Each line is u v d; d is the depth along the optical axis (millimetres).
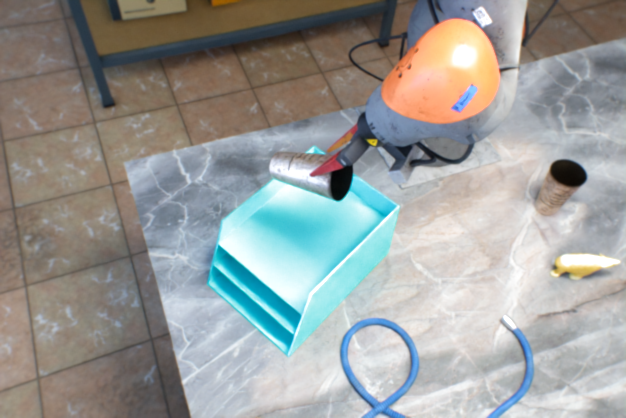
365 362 1260
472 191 1538
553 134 1670
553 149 1638
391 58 2868
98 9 2546
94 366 1937
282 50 2847
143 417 1859
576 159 1623
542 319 1346
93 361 1946
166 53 2462
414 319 1323
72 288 2084
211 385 1212
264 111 2617
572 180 1460
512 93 821
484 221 1487
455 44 739
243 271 1288
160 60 2751
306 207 1320
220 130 2537
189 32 2511
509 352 1296
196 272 1352
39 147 2418
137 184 1479
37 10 2871
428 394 1232
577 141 1660
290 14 2625
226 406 1191
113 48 2423
